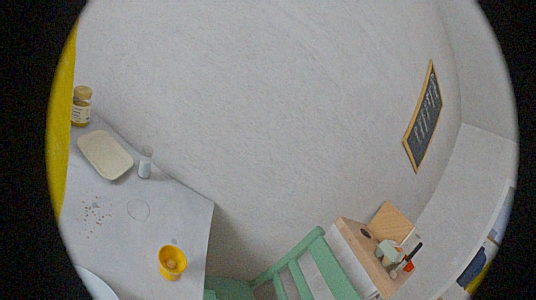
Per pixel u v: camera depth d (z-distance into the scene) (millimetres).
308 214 525
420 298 532
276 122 393
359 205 594
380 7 330
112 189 162
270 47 328
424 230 972
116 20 148
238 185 424
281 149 419
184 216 287
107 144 204
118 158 219
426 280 612
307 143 432
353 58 381
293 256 400
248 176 422
